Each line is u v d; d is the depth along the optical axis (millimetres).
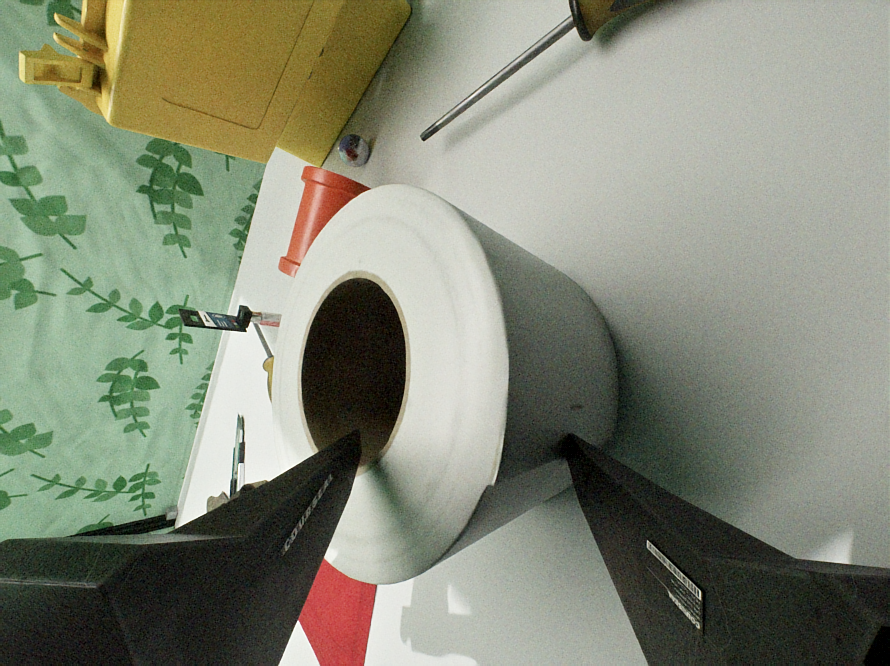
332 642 282
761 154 137
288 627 82
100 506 619
